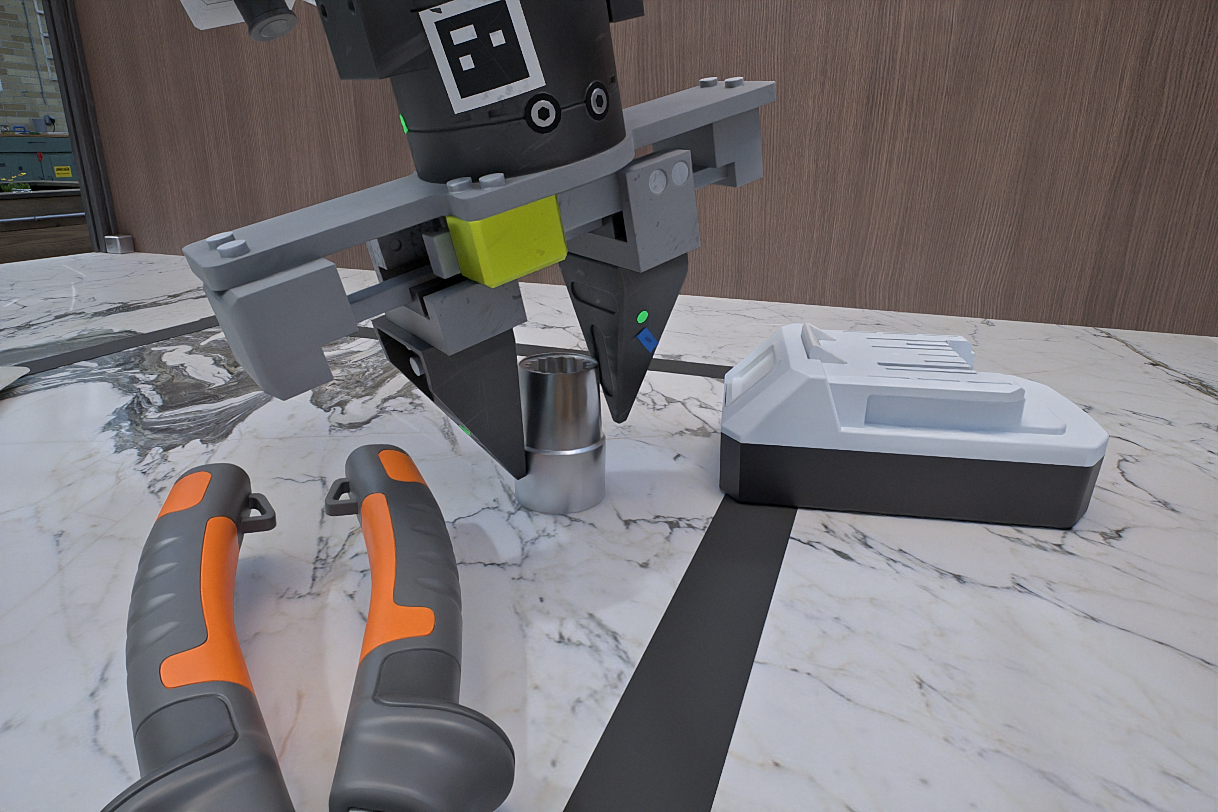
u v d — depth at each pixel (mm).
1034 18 465
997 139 491
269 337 150
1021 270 508
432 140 173
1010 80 479
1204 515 244
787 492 243
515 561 213
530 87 163
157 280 640
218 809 109
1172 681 167
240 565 210
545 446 234
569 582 203
